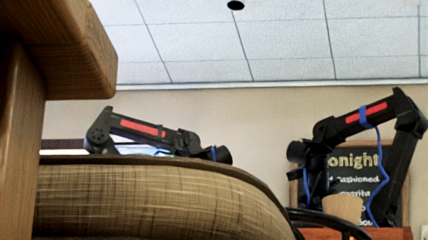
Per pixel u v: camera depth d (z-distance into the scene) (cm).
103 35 64.3
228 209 71.5
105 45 64.7
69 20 58.5
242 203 72.3
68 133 492.6
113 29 450.5
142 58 472.6
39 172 72.4
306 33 446.3
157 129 326.6
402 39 446.9
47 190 71.5
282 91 485.2
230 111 485.3
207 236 71.0
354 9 427.7
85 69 63.3
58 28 59.0
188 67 478.2
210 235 71.0
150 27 447.7
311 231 291.2
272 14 434.0
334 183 335.0
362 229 266.2
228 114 484.9
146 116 490.2
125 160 72.4
